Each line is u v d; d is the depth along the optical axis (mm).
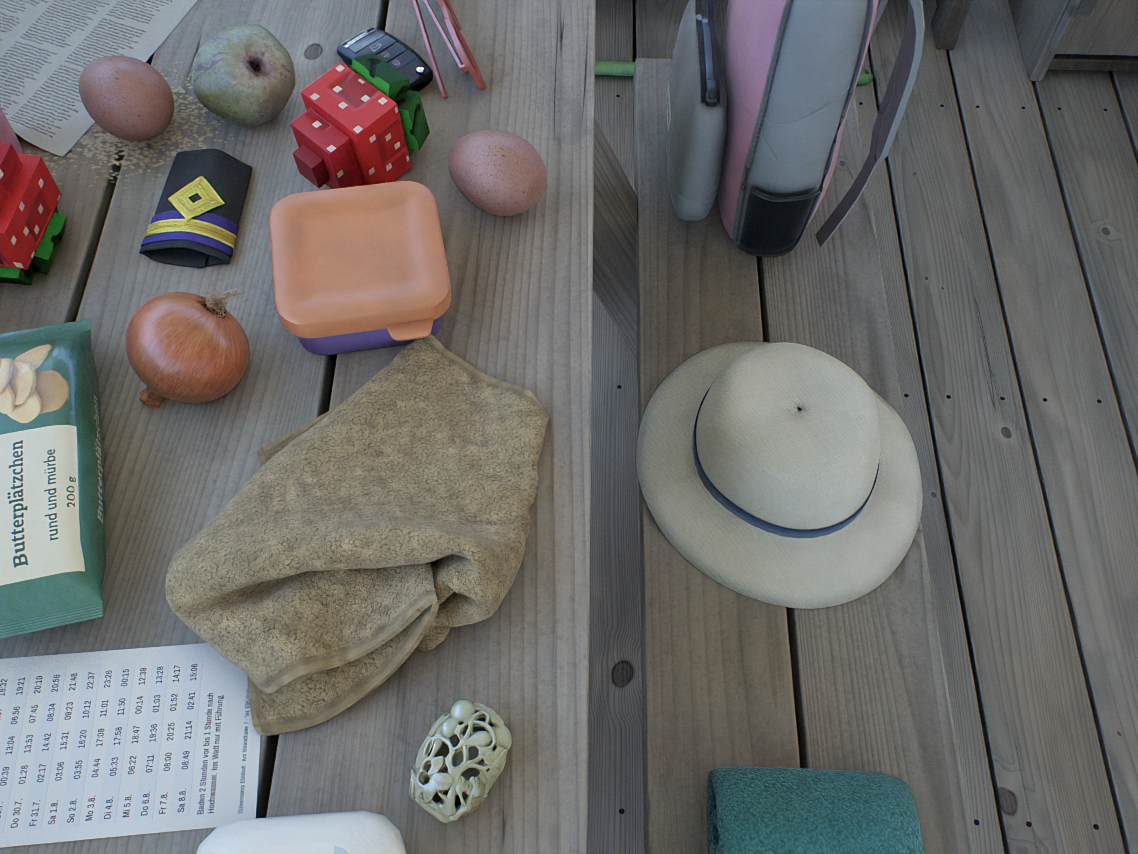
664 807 931
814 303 1203
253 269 825
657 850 914
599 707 1431
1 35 940
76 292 814
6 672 667
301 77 928
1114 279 1811
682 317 1188
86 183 862
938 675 996
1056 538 1576
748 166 1090
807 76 988
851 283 1218
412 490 709
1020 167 1931
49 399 703
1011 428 1662
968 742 1423
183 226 819
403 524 654
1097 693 1461
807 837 868
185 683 666
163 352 709
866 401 1012
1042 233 1857
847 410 1007
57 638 679
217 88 845
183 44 943
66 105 901
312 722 651
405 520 679
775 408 1008
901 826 877
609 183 1211
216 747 648
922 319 1760
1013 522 1583
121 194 858
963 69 2050
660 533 1059
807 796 894
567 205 866
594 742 1408
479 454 731
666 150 1214
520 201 822
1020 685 1463
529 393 762
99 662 671
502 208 827
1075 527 1583
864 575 1032
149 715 656
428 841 626
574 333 805
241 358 739
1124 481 1623
